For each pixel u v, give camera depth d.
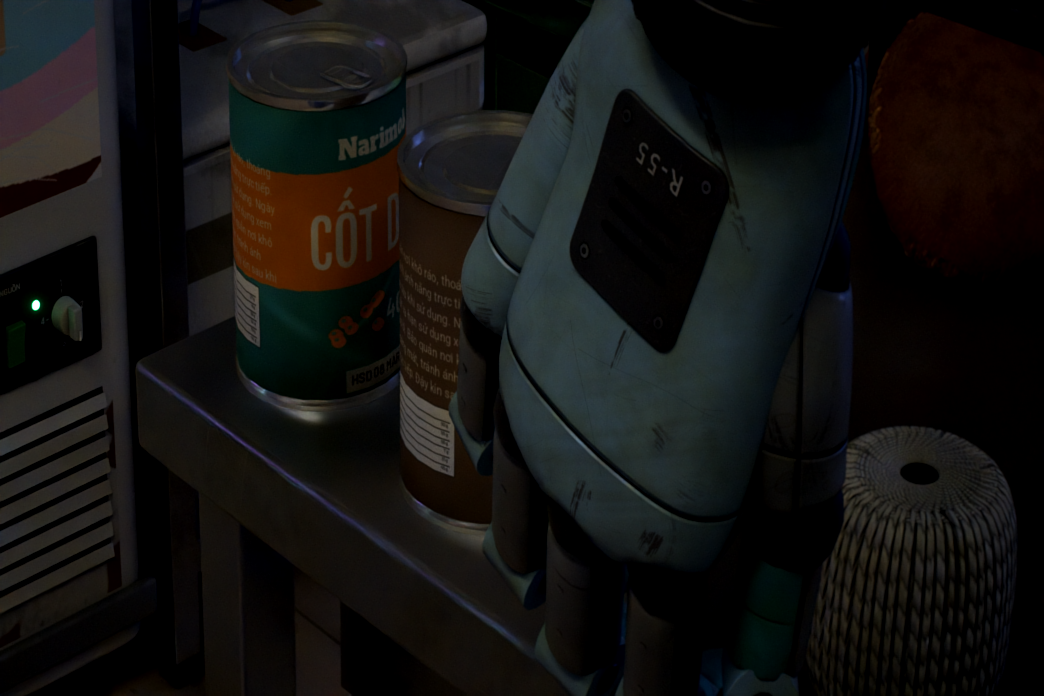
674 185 0.562
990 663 0.817
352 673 1.137
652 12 0.540
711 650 0.687
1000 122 1.090
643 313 0.576
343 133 1.002
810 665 0.847
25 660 2.194
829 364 0.575
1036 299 1.092
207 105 2.259
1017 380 1.034
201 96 2.276
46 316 2.118
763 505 0.594
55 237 2.108
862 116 0.558
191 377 1.070
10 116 2.046
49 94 2.065
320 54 1.043
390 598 0.964
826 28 0.525
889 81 1.119
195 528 2.287
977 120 1.090
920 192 1.092
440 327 0.939
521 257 0.614
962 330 1.072
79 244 2.121
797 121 0.548
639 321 0.577
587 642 0.641
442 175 0.945
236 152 1.030
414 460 0.970
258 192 1.021
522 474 0.630
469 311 0.632
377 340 1.040
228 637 1.108
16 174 2.065
